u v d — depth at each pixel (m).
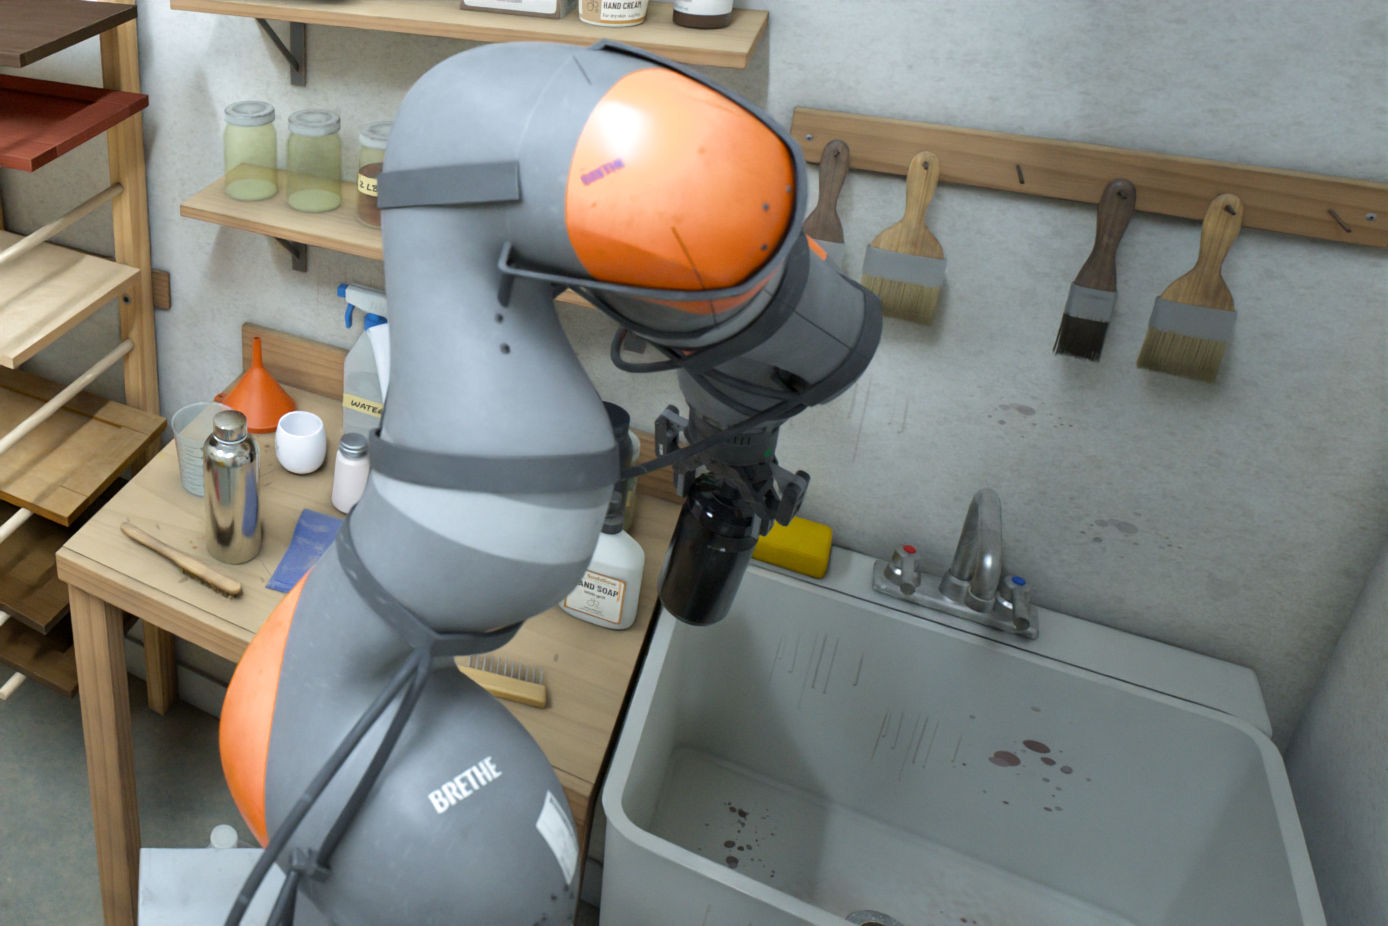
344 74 1.578
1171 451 1.127
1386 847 0.915
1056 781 1.194
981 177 1.139
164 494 1.574
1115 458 1.161
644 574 1.357
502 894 0.593
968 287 1.197
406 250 0.651
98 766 1.625
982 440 1.237
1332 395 1.028
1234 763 1.075
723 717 1.418
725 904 1.002
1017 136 1.115
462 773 0.621
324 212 1.534
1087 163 1.078
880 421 1.299
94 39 1.832
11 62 1.427
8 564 1.827
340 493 1.498
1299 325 1.028
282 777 0.664
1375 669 1.002
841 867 1.284
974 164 1.139
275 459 1.630
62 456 1.850
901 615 1.257
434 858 0.599
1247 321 1.053
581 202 0.562
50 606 1.722
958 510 1.277
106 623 1.493
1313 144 0.979
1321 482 1.054
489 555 0.598
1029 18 1.084
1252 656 1.137
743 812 1.364
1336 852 0.994
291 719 0.671
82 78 1.877
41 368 2.199
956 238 1.188
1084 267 1.075
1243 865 1.013
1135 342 1.117
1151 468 1.143
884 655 1.273
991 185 1.136
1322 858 1.017
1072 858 1.204
